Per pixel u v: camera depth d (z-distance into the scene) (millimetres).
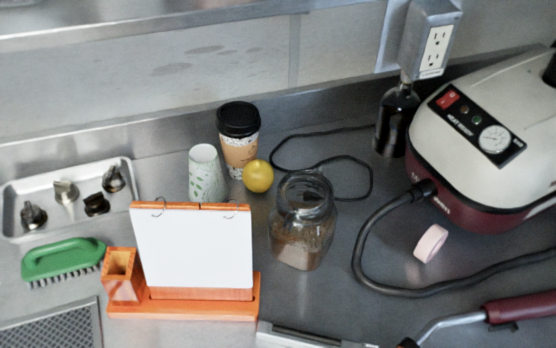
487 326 816
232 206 681
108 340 786
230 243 722
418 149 896
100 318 810
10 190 964
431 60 702
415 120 906
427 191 879
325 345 765
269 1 599
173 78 967
